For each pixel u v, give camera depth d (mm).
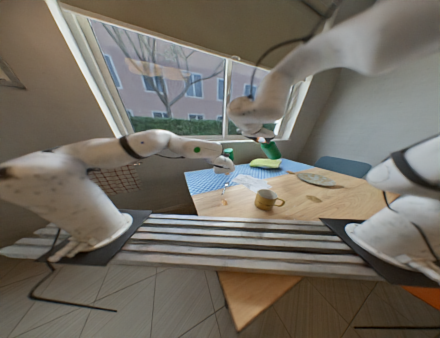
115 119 720
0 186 152
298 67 200
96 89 602
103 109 625
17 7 393
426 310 553
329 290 619
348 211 450
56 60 477
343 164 1073
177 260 250
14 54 435
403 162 184
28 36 427
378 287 633
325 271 233
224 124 1048
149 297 587
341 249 278
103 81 626
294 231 336
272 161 940
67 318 519
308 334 485
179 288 621
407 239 223
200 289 618
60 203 201
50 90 511
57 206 200
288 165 1030
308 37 159
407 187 186
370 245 272
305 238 304
